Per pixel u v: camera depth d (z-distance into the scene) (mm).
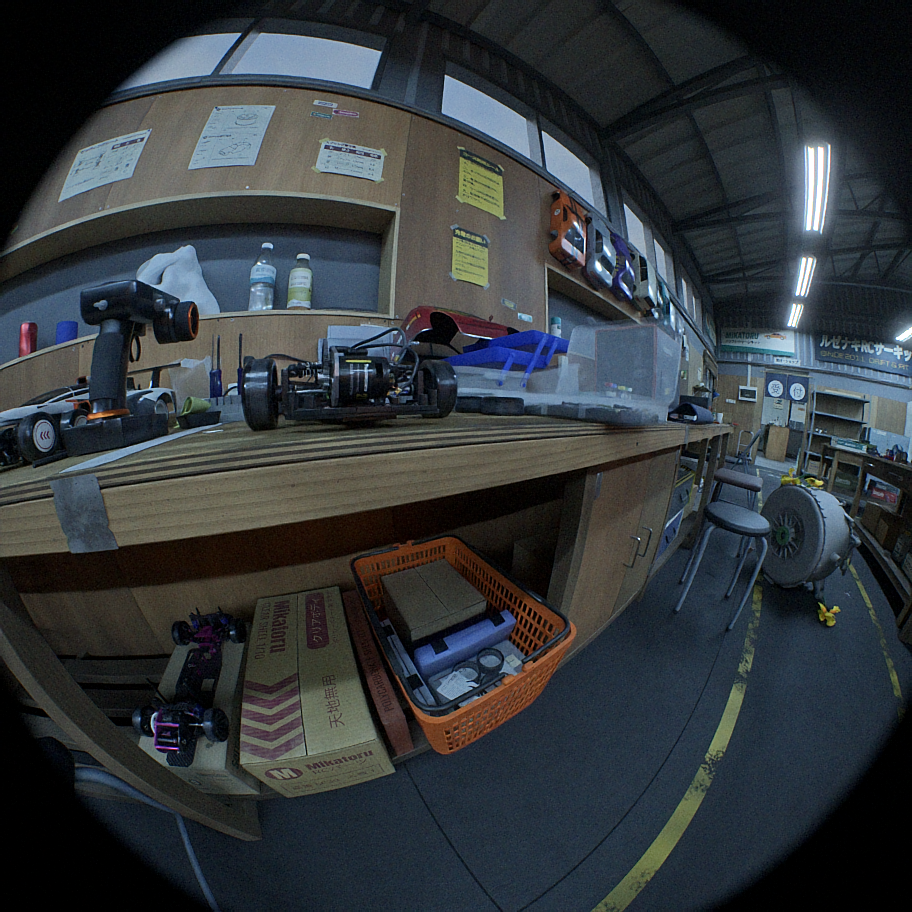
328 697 341
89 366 262
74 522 57
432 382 280
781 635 509
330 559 758
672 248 2153
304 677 369
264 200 425
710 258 2561
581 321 1358
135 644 388
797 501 711
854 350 1445
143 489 88
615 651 714
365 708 335
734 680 451
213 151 258
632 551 689
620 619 856
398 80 478
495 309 884
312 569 731
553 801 301
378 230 706
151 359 378
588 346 1430
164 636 459
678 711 439
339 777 267
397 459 172
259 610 510
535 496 1201
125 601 380
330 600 595
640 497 623
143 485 88
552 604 524
